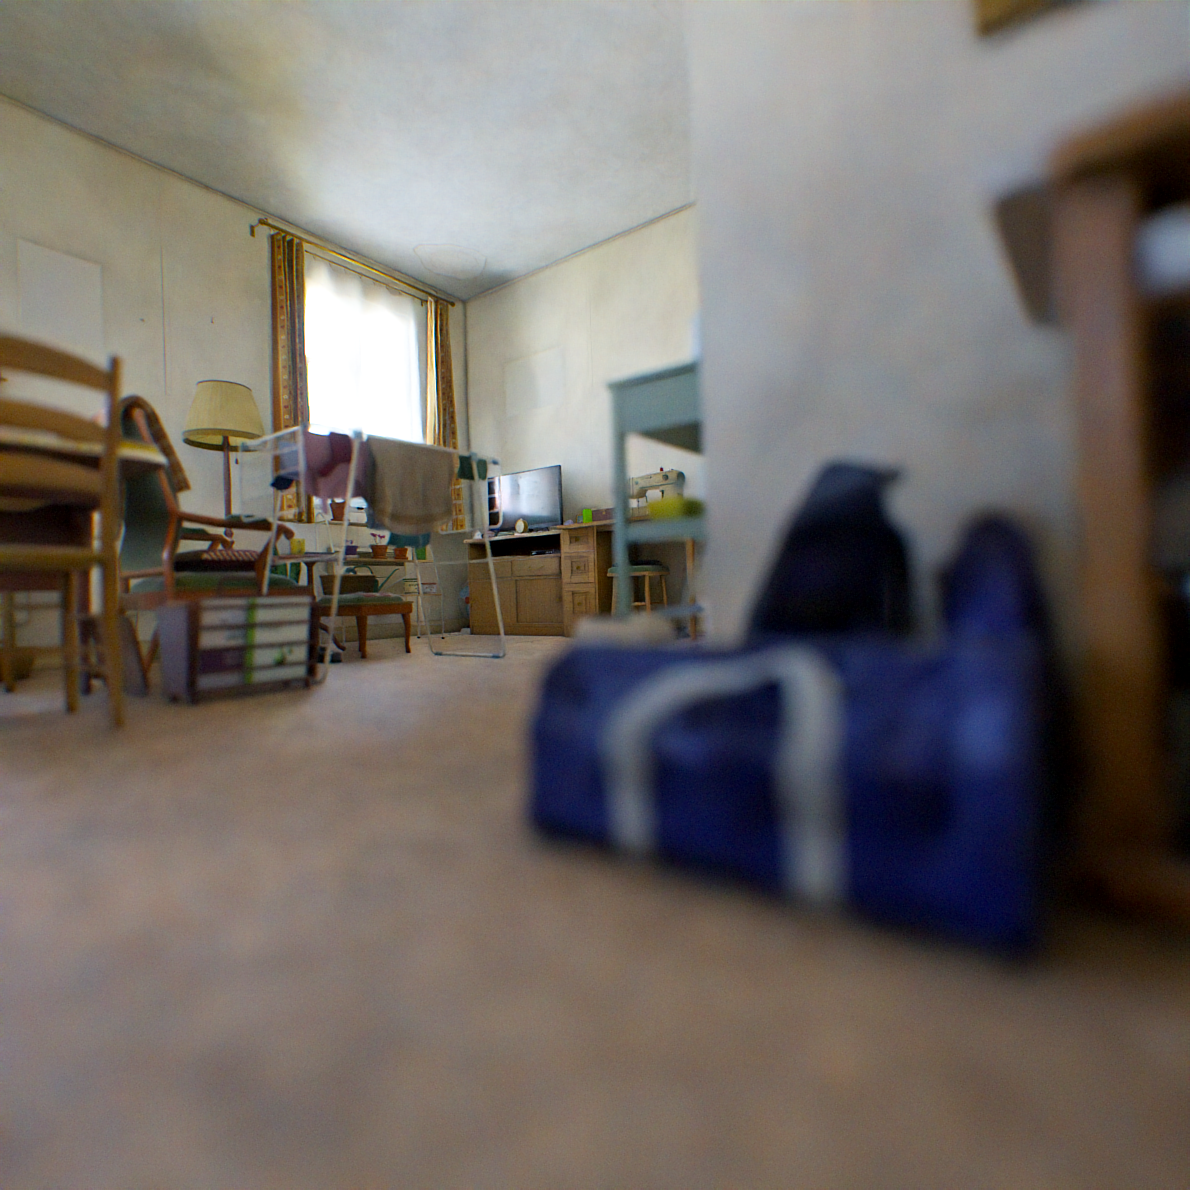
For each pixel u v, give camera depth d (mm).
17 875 739
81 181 3404
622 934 569
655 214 4340
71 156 3373
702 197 1378
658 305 4399
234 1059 429
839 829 567
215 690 1985
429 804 942
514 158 3734
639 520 3906
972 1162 335
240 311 4038
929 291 1122
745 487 1330
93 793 1055
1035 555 849
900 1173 331
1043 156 598
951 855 527
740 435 1335
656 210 4294
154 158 3633
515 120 3434
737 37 1325
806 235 1247
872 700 609
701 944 549
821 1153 344
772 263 1288
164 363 3691
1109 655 593
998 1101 374
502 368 5286
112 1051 441
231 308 3995
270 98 3228
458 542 5406
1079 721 996
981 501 1081
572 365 4851
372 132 3487
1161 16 937
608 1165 341
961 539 915
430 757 1217
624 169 3864
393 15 2791
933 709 565
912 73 1133
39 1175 346
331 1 2716
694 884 660
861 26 1182
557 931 578
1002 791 508
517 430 5197
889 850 544
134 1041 450
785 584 877
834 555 864
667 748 661
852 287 1198
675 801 659
